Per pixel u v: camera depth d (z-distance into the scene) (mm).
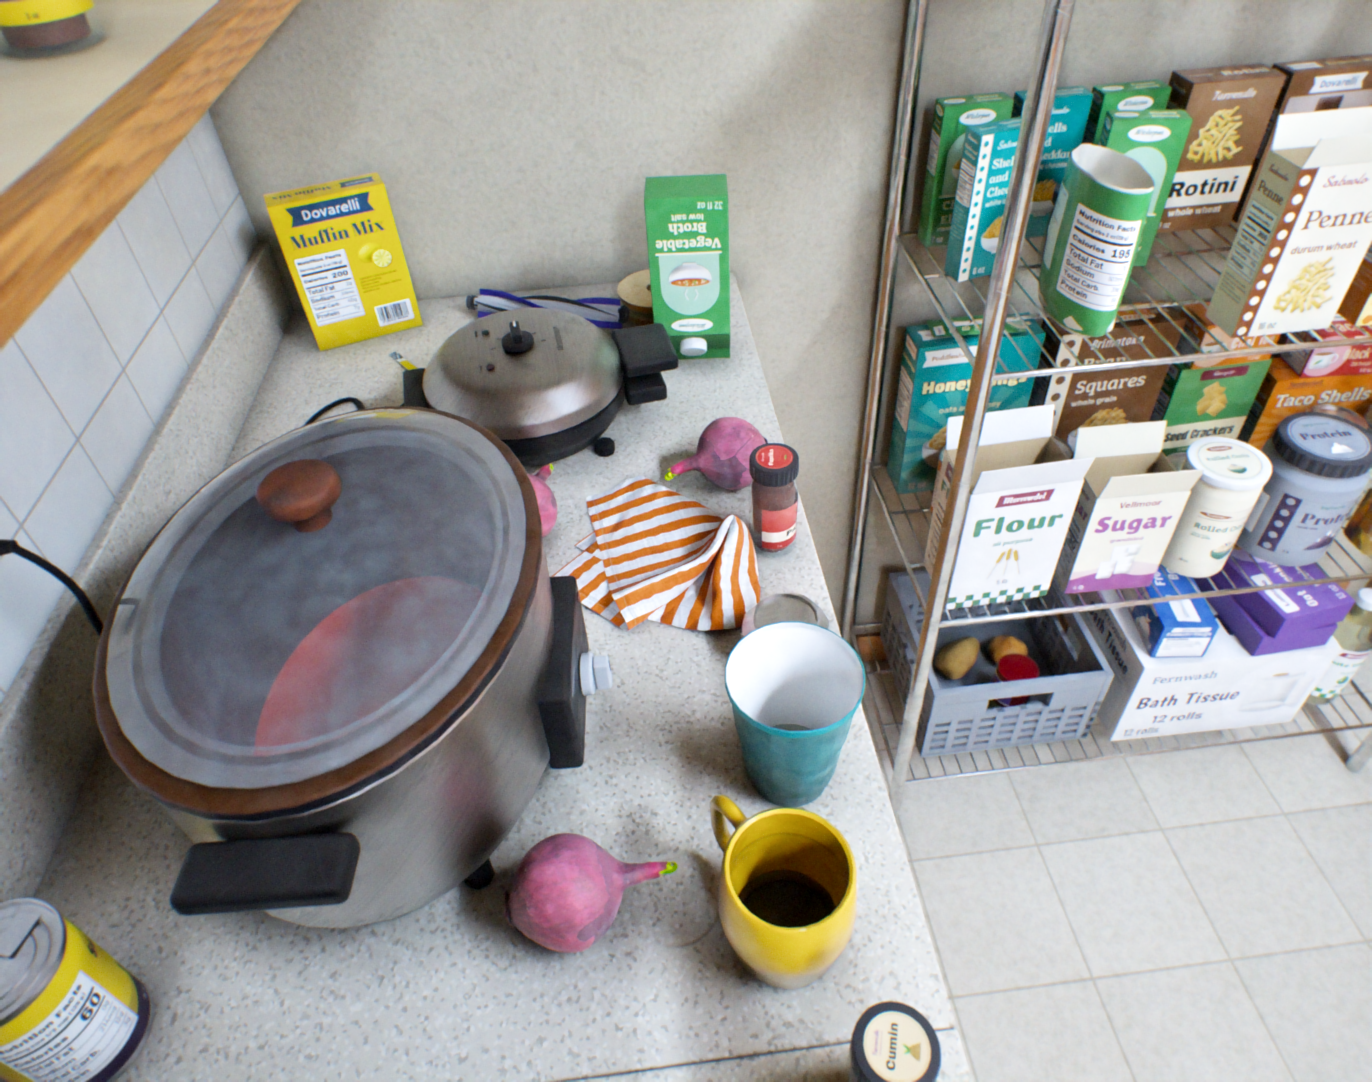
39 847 643
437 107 1095
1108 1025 1379
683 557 842
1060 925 1492
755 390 1061
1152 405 1411
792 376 1414
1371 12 1142
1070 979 1430
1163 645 1440
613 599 817
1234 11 1122
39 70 387
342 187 1069
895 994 566
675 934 599
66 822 674
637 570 838
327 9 1014
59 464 729
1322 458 1206
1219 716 1565
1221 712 1557
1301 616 1392
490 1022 563
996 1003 1408
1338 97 1129
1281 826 1604
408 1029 562
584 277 1264
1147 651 1472
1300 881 1530
